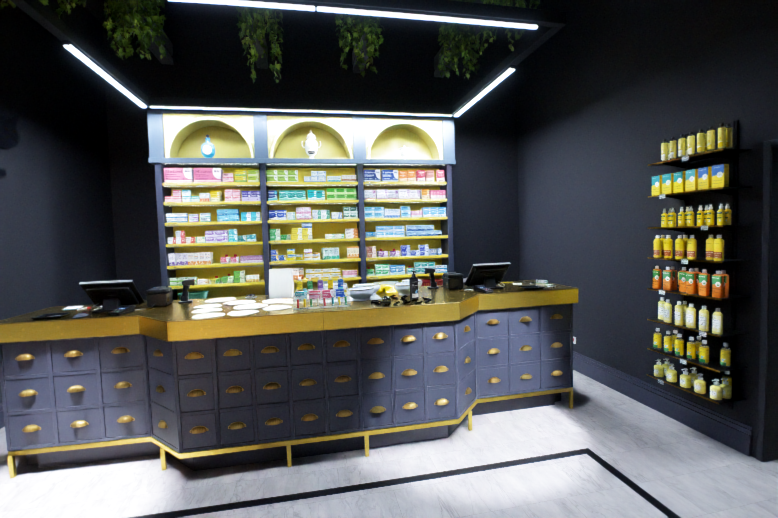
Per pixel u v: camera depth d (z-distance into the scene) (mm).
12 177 3726
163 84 4638
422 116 5280
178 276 4749
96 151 5280
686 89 3049
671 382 3027
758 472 2499
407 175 5012
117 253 5698
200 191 4755
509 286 3697
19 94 3852
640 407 3502
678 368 3221
